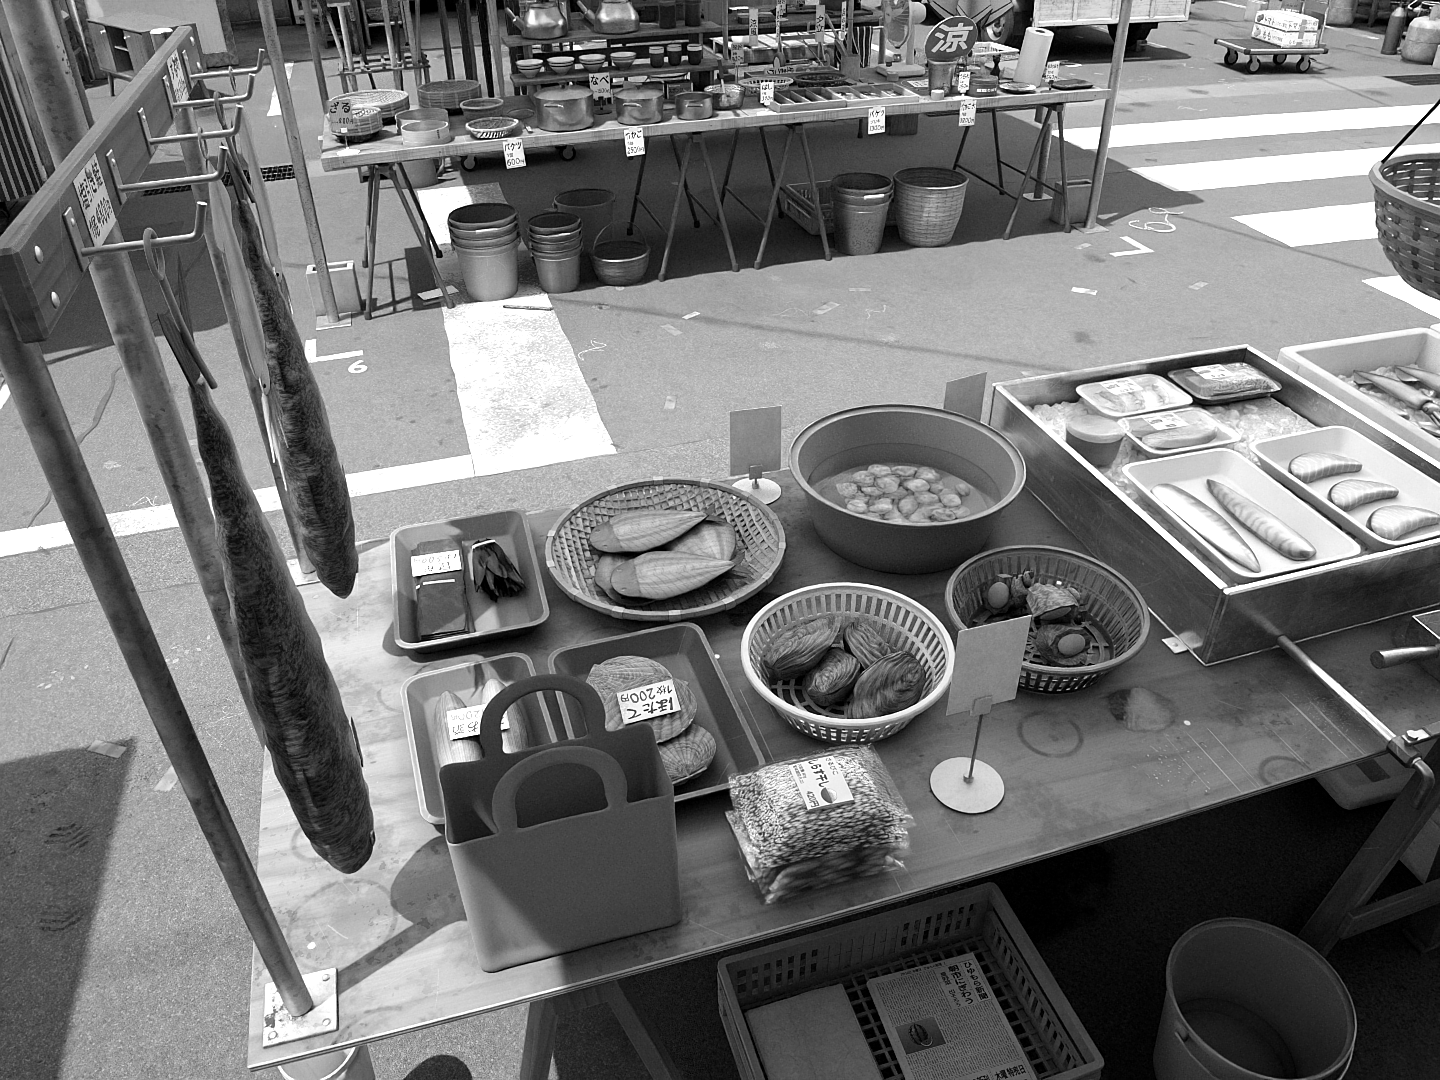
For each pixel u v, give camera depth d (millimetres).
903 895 1114
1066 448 1628
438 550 1597
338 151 3995
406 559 1599
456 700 1318
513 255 4424
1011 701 1349
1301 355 1976
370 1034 986
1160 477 1610
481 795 1037
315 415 1208
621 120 4228
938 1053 1730
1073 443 1660
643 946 1065
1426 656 1346
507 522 1666
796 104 4329
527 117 4333
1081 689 1359
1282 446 1663
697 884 1127
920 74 4928
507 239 4353
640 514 1657
